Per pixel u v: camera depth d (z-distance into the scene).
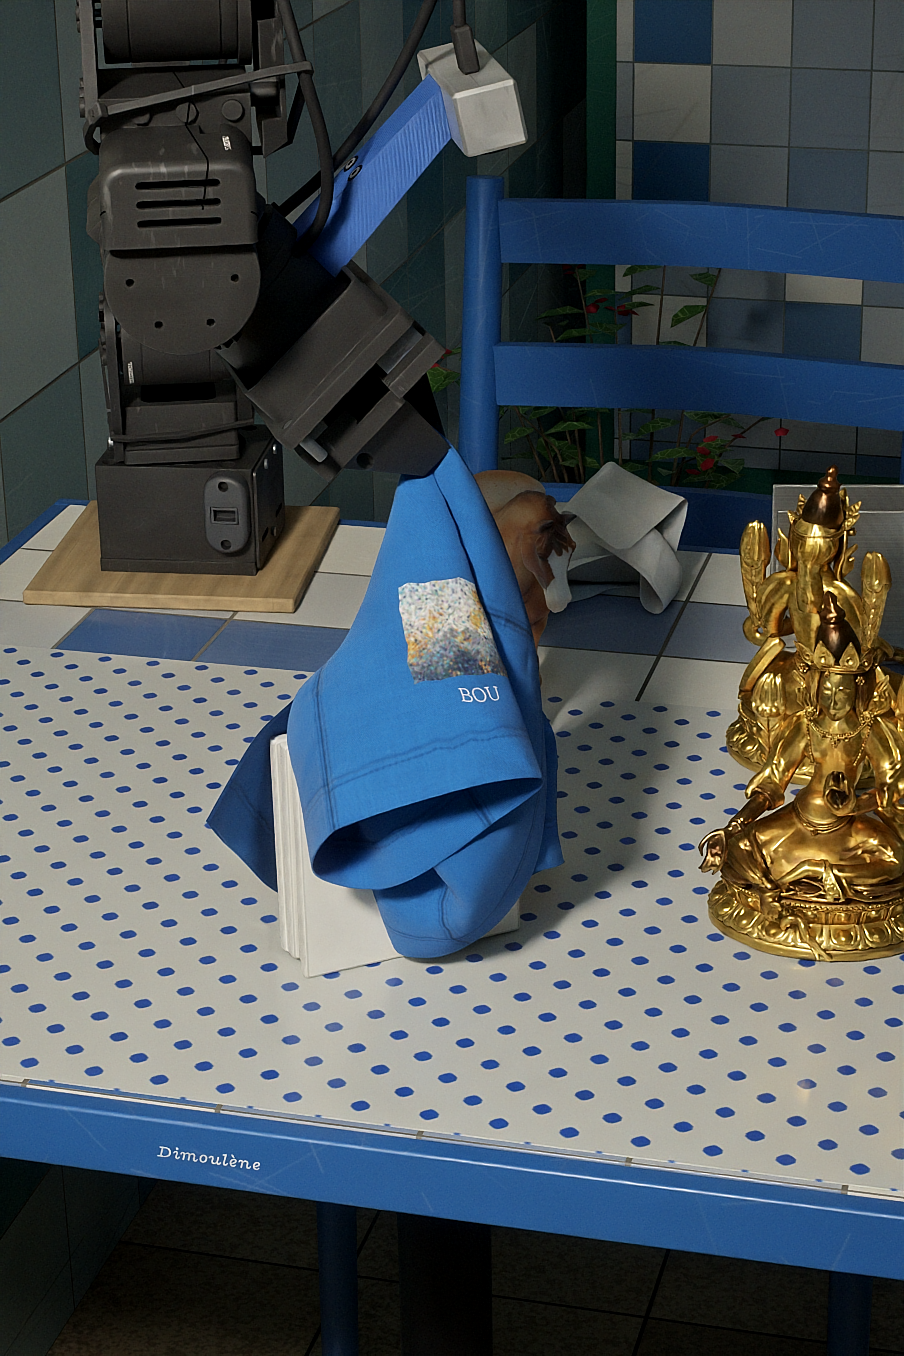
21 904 1.277
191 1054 1.151
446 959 1.223
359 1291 2.236
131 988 1.203
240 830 1.202
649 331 3.561
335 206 1.069
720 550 1.696
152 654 1.556
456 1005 1.185
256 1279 2.254
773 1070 1.132
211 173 0.974
